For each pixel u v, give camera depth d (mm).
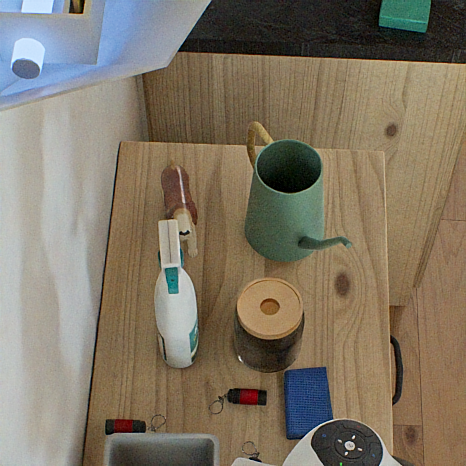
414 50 1836
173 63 1895
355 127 2038
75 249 1373
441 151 2095
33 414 1149
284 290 1495
